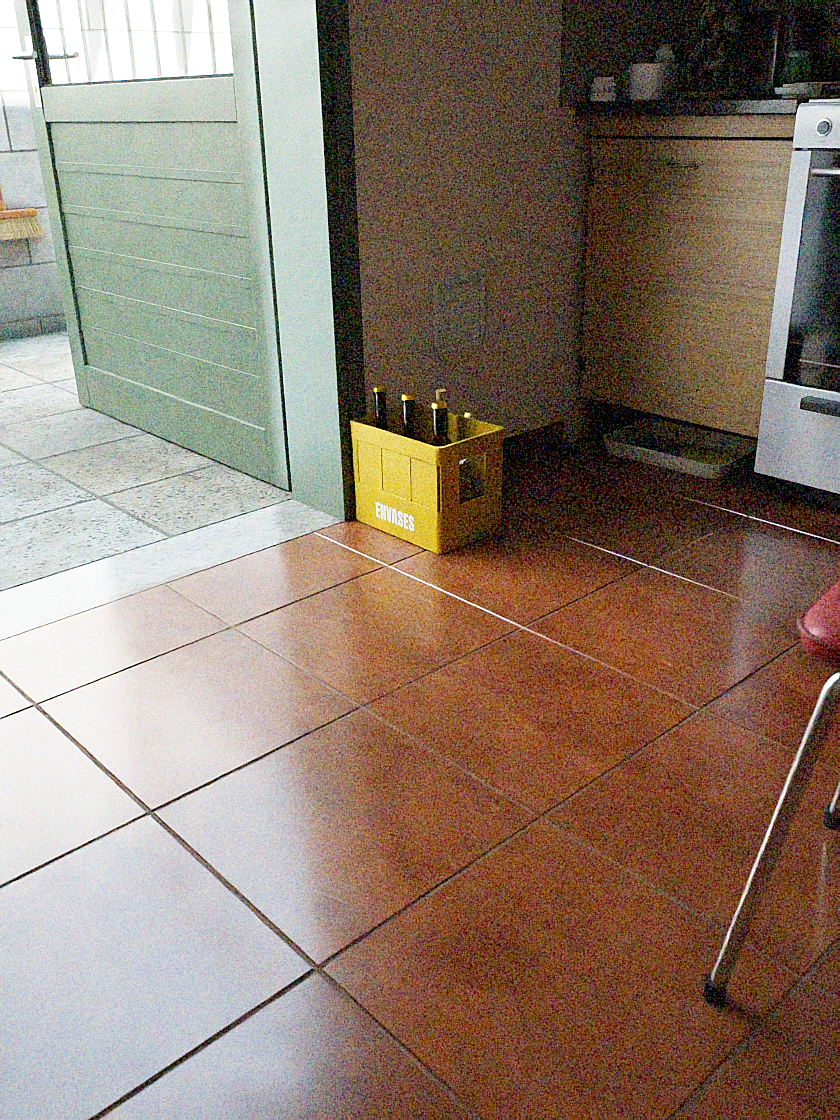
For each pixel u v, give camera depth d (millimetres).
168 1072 1025
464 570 2089
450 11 2131
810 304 2153
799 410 2244
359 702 1641
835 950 1147
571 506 2399
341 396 2229
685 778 1440
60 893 1258
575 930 1183
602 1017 1071
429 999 1097
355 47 2001
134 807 1410
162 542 2258
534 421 2708
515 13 2252
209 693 1676
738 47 2278
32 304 4300
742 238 2270
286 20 1984
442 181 2251
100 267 2934
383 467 2214
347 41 1972
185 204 2498
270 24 2022
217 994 1110
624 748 1510
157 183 2566
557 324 2656
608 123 2439
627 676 1699
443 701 1637
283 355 2330
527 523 2315
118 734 1573
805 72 2318
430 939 1176
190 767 1491
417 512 2169
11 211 4066
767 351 2306
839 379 2154
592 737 1537
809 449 2254
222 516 2392
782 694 1633
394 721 1588
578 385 2791
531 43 2309
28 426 3107
